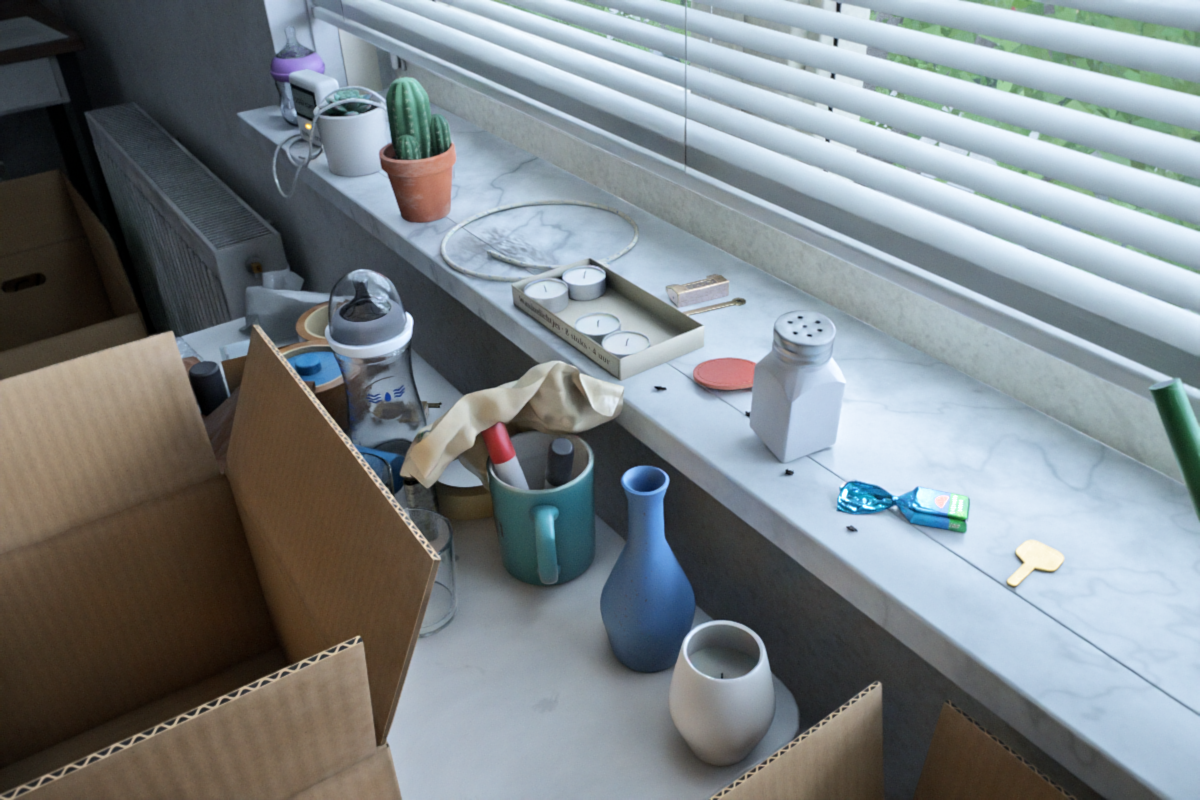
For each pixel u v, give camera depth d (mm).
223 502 665
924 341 814
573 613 764
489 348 1119
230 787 421
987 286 613
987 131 595
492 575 802
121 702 691
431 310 1225
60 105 2749
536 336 873
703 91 769
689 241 1013
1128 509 653
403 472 802
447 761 659
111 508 626
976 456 706
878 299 840
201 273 1616
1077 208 557
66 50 2237
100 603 650
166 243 1796
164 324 2167
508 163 1214
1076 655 556
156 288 2089
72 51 2245
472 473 858
